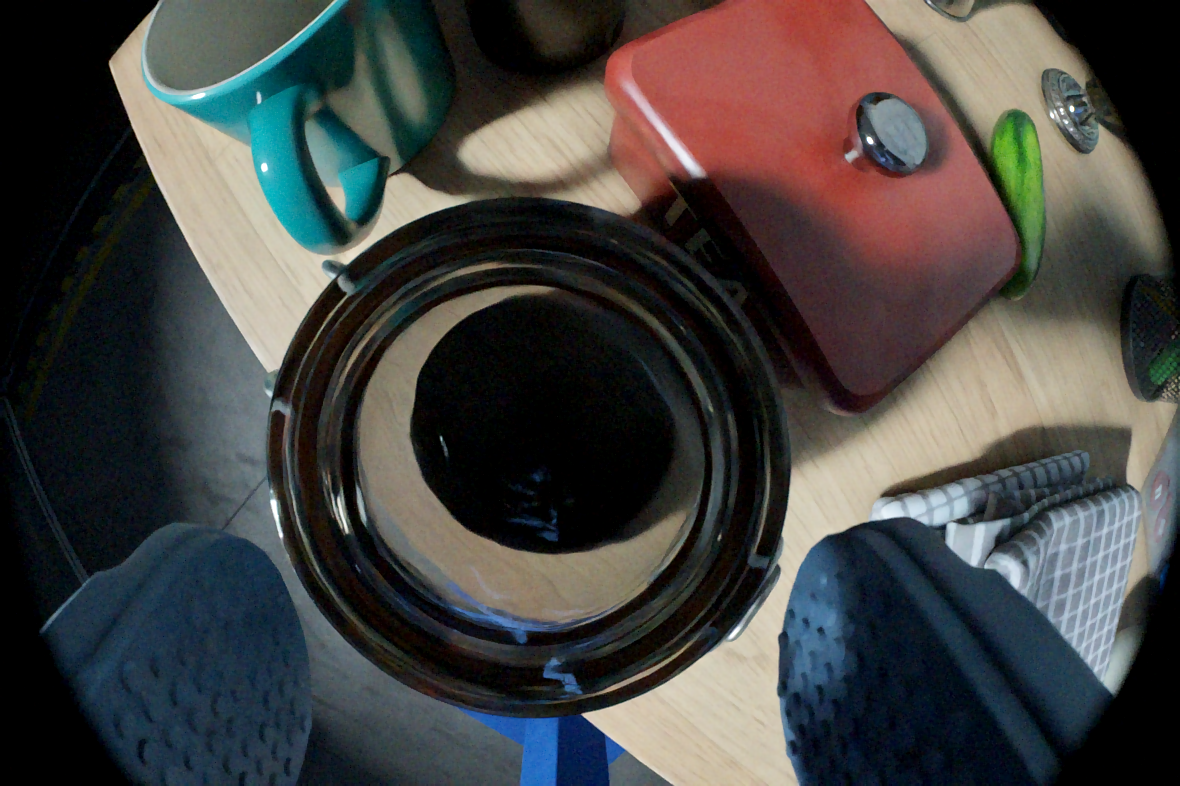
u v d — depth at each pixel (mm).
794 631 64
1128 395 197
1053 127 180
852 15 111
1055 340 191
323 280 178
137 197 975
